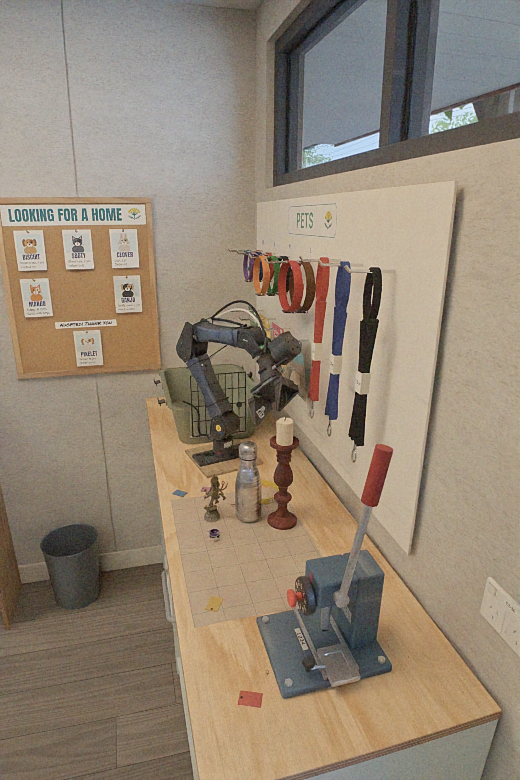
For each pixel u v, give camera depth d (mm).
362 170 1085
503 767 766
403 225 909
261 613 942
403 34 961
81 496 2197
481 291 748
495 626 756
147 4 1663
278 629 885
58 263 1852
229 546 1136
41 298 1864
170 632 1992
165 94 1771
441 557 907
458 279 799
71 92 1692
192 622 920
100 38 1660
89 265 1870
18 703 1669
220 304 2081
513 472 712
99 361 1999
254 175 1947
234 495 1351
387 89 1006
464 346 799
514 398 699
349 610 838
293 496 1349
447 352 844
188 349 1474
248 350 1337
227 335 1375
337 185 1218
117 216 1853
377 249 1012
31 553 2222
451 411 846
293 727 722
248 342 1330
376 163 1080
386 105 1016
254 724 727
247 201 1973
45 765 1469
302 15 1411
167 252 1956
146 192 1864
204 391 1489
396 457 1005
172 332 2066
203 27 1731
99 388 2061
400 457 990
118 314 1972
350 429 1067
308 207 1367
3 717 1617
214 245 1996
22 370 1937
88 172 1789
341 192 1199
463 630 854
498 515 749
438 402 882
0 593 1923
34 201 1756
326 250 1271
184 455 1581
